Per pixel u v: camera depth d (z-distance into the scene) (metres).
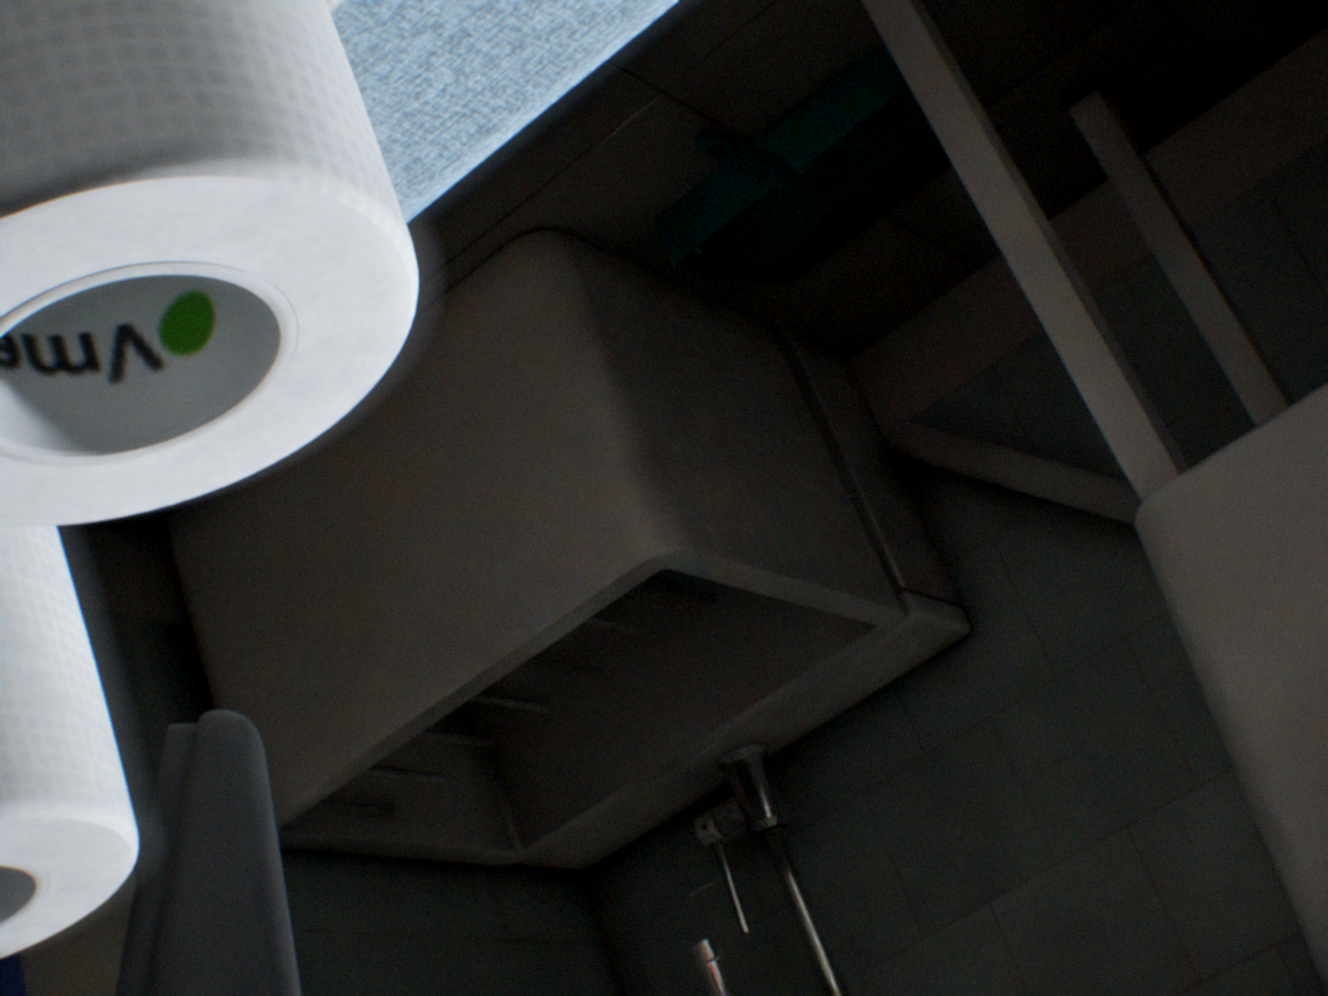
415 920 2.127
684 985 2.286
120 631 2.022
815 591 1.938
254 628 2.004
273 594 1.998
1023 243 1.550
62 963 1.771
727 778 2.271
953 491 2.205
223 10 0.158
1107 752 2.068
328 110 0.161
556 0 0.268
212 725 0.081
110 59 0.151
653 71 1.785
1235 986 1.964
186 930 0.072
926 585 2.127
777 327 2.199
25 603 0.233
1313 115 2.065
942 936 2.132
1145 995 2.009
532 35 0.272
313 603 1.968
